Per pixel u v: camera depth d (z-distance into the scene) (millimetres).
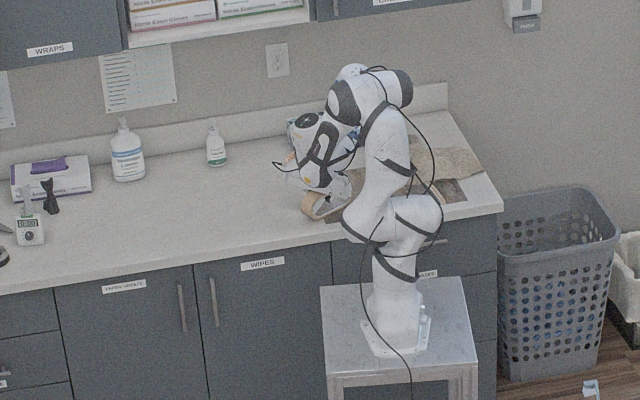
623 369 5376
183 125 4944
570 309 5356
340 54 4958
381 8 4521
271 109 4983
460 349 4157
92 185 4846
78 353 4613
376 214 4025
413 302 4178
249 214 4656
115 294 4535
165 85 4875
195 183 4821
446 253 4711
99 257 4506
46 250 4552
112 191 4809
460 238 4694
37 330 4541
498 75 5120
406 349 4155
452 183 4734
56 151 4894
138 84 4853
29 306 4493
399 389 4942
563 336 5272
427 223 4060
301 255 4604
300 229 4572
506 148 5271
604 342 5511
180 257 4494
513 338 5341
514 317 5180
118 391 4714
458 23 4990
